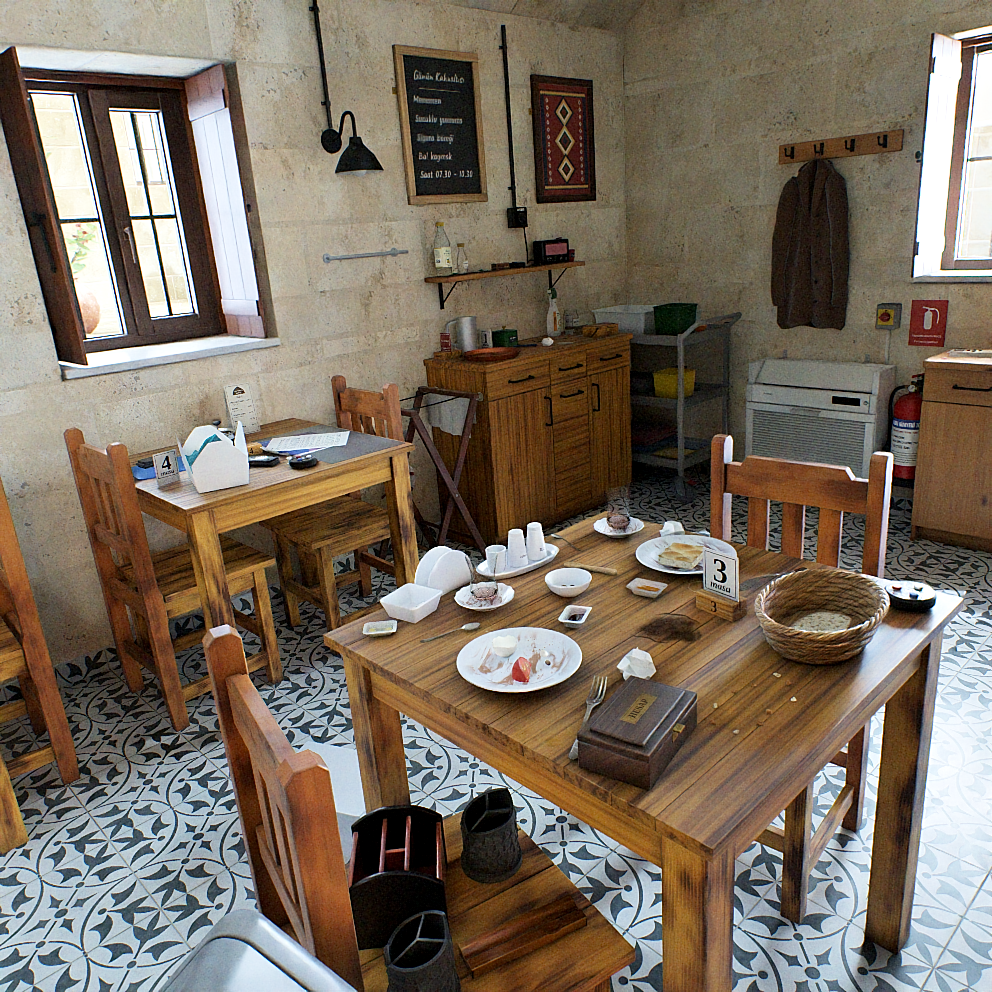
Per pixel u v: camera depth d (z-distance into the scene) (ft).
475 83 11.894
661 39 13.472
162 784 7.539
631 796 3.248
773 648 4.189
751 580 5.001
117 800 7.364
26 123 8.113
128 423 9.417
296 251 10.496
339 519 9.819
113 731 8.440
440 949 3.431
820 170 11.869
